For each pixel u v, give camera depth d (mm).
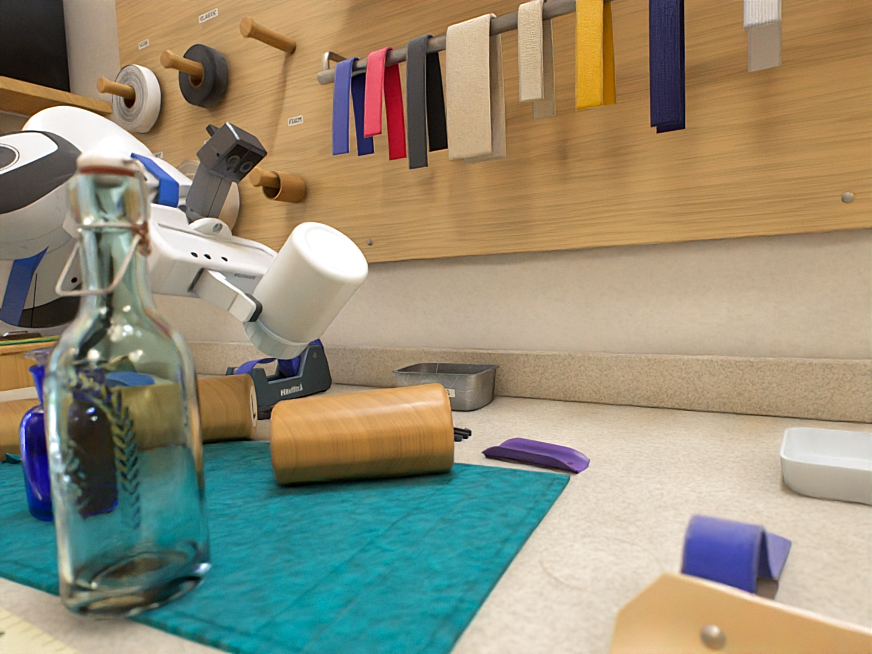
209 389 543
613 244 655
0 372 1029
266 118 927
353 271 452
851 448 437
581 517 358
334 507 379
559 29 668
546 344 730
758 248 598
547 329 727
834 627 186
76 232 459
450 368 750
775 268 592
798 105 553
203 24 988
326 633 241
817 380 562
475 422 614
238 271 481
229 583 285
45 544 341
